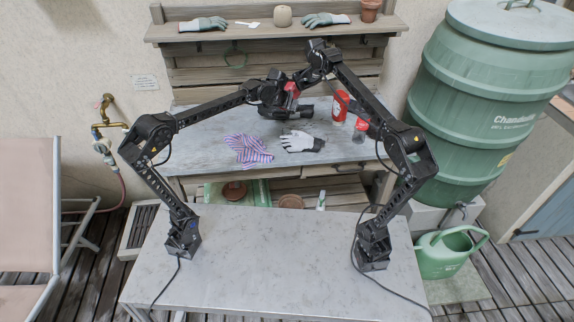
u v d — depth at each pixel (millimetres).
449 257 1646
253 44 1441
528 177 1737
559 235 1983
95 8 1340
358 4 1416
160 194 928
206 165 1310
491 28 1119
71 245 1713
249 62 1591
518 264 1925
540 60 1108
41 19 1346
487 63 1152
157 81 1601
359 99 899
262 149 1346
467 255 1668
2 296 1492
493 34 1106
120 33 1421
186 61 1548
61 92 1586
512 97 1174
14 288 1518
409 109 1536
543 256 1965
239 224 1261
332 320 1034
